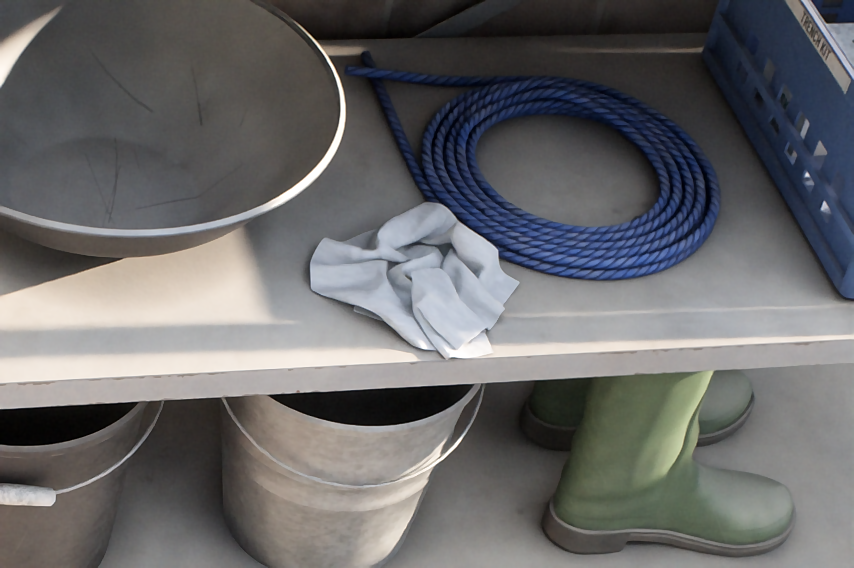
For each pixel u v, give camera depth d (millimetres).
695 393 2017
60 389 1678
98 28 1895
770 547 2205
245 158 1837
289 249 1813
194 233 1624
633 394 2001
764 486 2209
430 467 1993
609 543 2175
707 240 1885
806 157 1880
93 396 1691
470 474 2253
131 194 1841
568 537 2170
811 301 1839
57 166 1858
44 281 1750
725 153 1982
